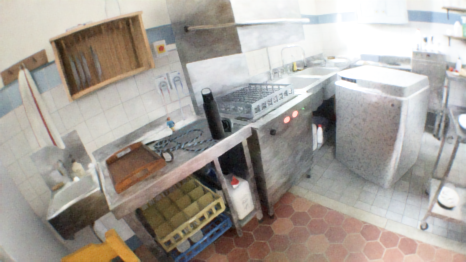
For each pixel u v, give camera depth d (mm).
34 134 811
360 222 1297
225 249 1400
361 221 1303
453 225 860
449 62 1589
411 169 1565
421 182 1375
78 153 1075
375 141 1418
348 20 2493
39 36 735
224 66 1700
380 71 1486
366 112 1416
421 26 1705
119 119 1267
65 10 805
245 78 1898
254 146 1264
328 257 1134
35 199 870
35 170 869
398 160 1322
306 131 1628
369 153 1516
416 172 1504
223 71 1704
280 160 1432
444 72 1429
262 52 2112
